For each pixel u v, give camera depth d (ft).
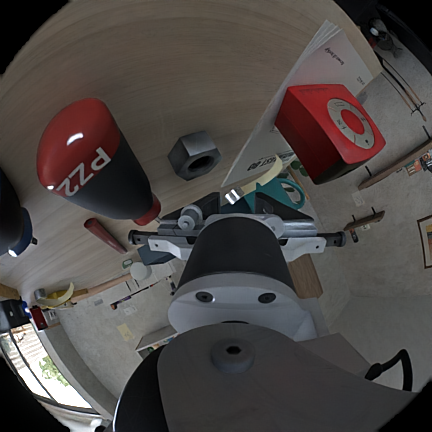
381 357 1.793
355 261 5.161
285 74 0.231
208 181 0.588
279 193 0.895
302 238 0.357
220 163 0.501
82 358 3.212
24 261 0.209
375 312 3.697
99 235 0.402
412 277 2.631
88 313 4.190
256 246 0.216
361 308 4.539
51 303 0.536
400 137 2.149
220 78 0.198
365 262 4.689
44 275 0.368
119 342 4.209
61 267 0.436
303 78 0.246
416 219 2.392
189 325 0.189
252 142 0.454
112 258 0.790
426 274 2.023
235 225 0.266
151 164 0.319
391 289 3.569
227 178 0.641
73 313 3.914
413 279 2.581
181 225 0.362
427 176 1.720
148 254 0.920
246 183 0.898
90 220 0.335
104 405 1.824
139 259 1.308
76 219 0.295
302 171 4.980
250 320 0.172
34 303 0.500
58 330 3.029
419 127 1.423
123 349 4.146
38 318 0.497
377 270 4.184
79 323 3.867
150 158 0.299
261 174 0.883
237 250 0.203
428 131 1.186
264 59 0.182
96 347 3.750
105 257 0.697
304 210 6.246
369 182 3.265
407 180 2.424
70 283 0.700
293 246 0.330
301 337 0.165
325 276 5.646
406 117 1.674
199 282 0.165
